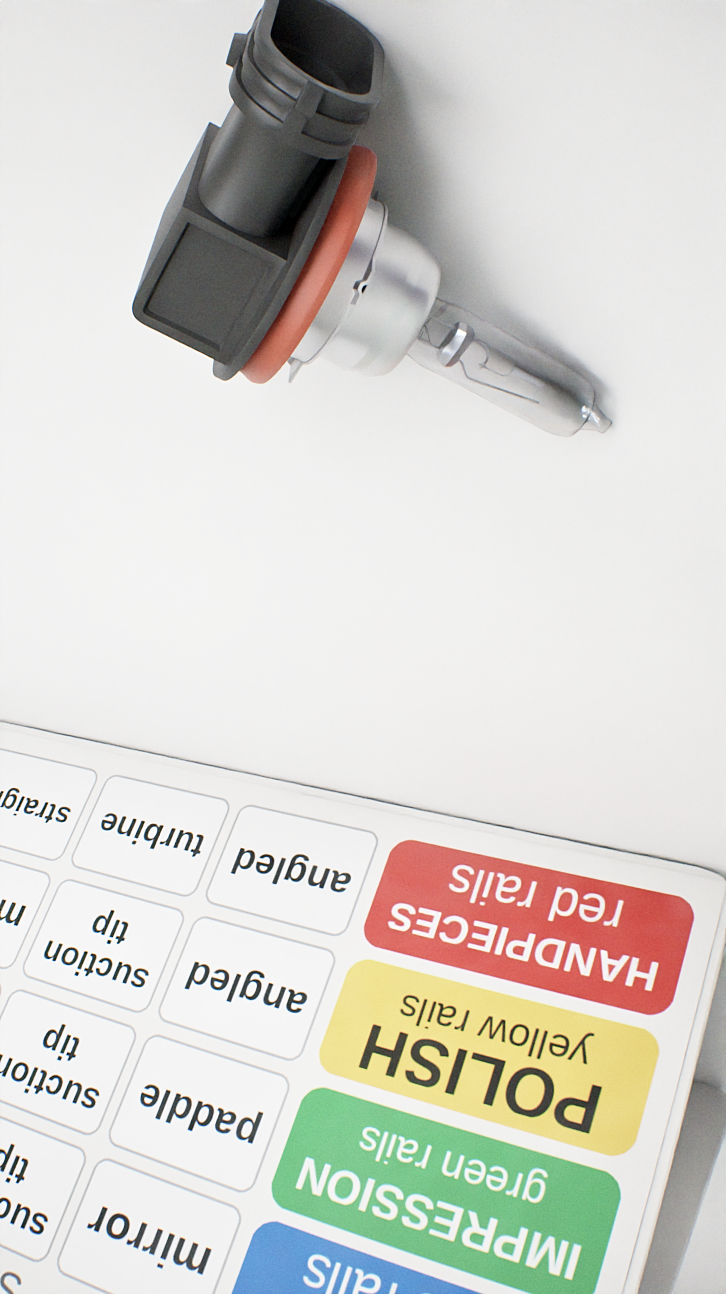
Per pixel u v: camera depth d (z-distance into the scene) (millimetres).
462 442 180
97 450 212
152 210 176
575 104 142
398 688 220
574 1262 191
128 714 260
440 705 219
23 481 226
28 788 269
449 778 231
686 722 198
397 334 150
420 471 187
